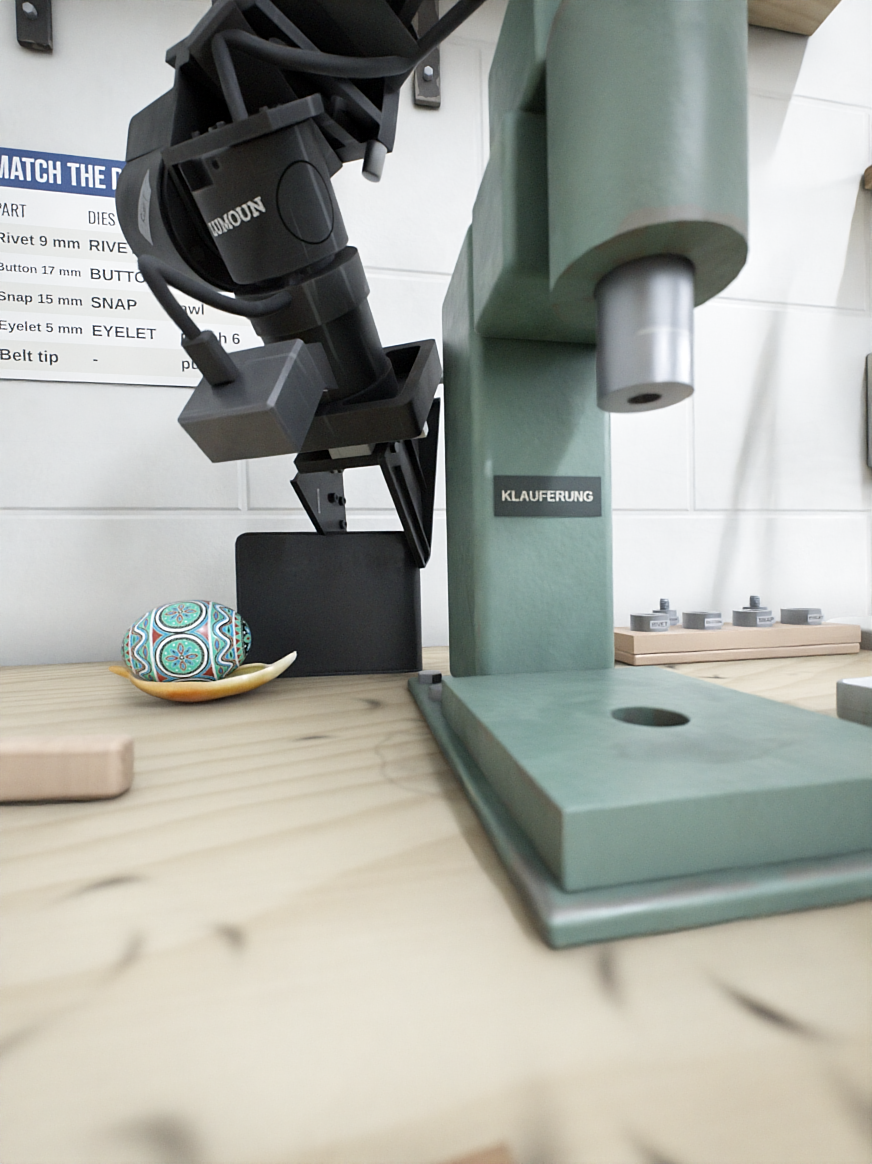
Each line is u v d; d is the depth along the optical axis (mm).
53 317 370
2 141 365
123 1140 52
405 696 244
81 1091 57
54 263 370
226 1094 56
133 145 235
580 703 146
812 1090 55
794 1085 56
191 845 109
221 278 239
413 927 82
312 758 161
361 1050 61
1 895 93
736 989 68
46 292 369
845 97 490
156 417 386
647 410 140
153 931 82
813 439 490
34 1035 64
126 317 379
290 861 102
